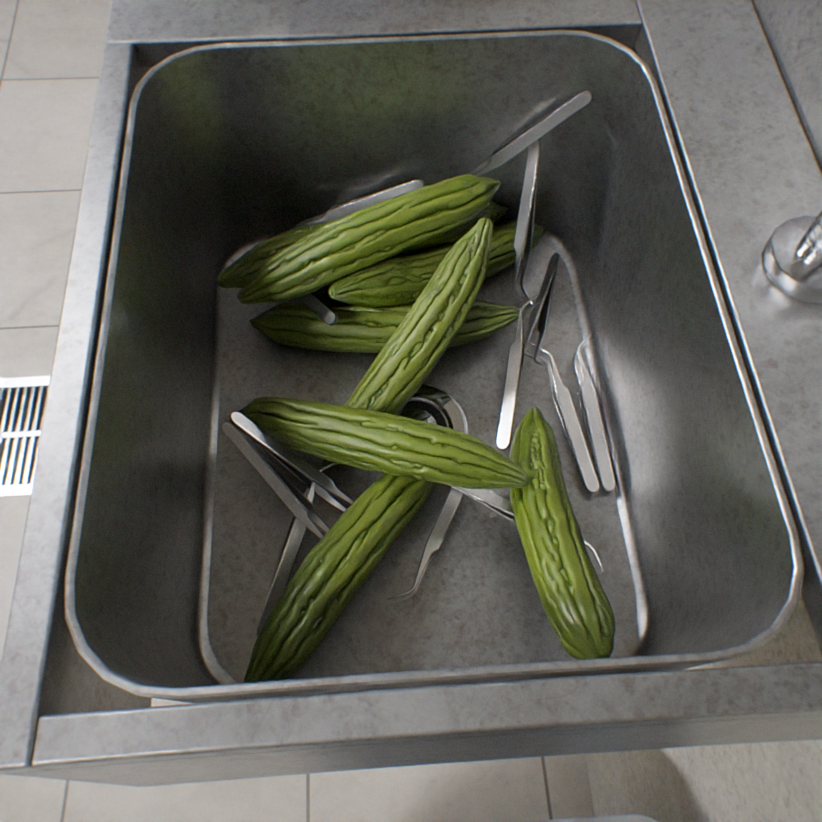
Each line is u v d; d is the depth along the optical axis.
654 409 0.469
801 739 0.472
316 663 0.468
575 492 0.520
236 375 0.560
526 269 0.607
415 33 0.486
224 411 0.547
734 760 0.616
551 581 0.425
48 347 1.407
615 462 0.528
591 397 0.541
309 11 0.492
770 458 0.352
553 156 0.564
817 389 0.367
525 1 0.498
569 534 0.442
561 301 0.592
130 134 0.443
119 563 0.372
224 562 0.496
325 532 0.506
